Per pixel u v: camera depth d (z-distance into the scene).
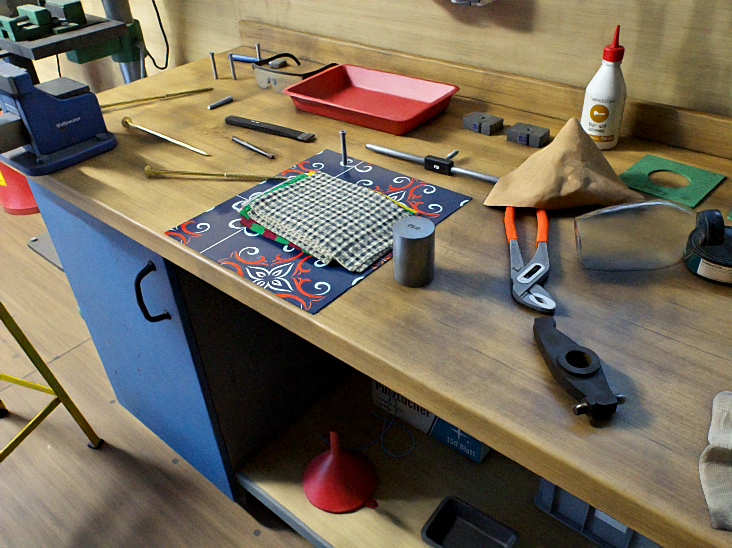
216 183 1.000
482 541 1.226
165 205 0.950
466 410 0.601
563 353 0.615
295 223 0.839
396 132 1.107
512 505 1.289
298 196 0.894
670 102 1.025
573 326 0.683
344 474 1.293
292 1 1.474
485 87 1.205
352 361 0.696
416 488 1.333
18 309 2.210
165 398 1.400
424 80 1.224
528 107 1.165
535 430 0.571
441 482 1.342
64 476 1.621
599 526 1.190
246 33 1.589
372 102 1.246
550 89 1.119
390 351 0.665
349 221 0.835
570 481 0.551
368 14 1.345
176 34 1.845
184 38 1.829
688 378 0.613
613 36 1.034
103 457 1.665
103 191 0.997
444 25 1.235
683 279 0.740
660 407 0.585
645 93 1.044
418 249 0.722
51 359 1.989
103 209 0.968
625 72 1.049
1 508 1.552
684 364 0.628
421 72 1.288
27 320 2.156
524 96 1.160
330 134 1.134
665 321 0.682
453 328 0.690
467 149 1.055
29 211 2.754
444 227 0.859
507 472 1.354
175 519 1.504
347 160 1.040
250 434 1.388
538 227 0.829
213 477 1.449
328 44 1.422
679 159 0.987
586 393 0.578
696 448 0.546
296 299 0.743
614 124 1.000
